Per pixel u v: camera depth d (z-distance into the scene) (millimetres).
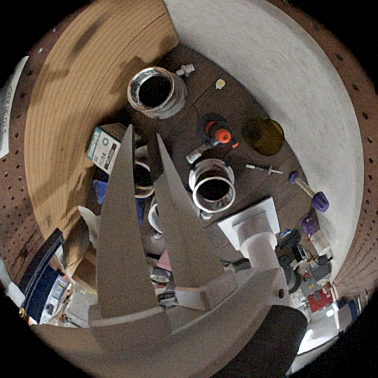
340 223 204
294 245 487
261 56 99
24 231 102
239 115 272
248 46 95
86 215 298
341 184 139
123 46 99
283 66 86
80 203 396
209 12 52
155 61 203
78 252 722
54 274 167
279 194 368
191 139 313
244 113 268
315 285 776
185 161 343
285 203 384
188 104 270
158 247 544
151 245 542
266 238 342
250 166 326
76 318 811
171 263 55
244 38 82
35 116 61
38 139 89
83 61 70
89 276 345
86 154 263
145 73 163
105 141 228
